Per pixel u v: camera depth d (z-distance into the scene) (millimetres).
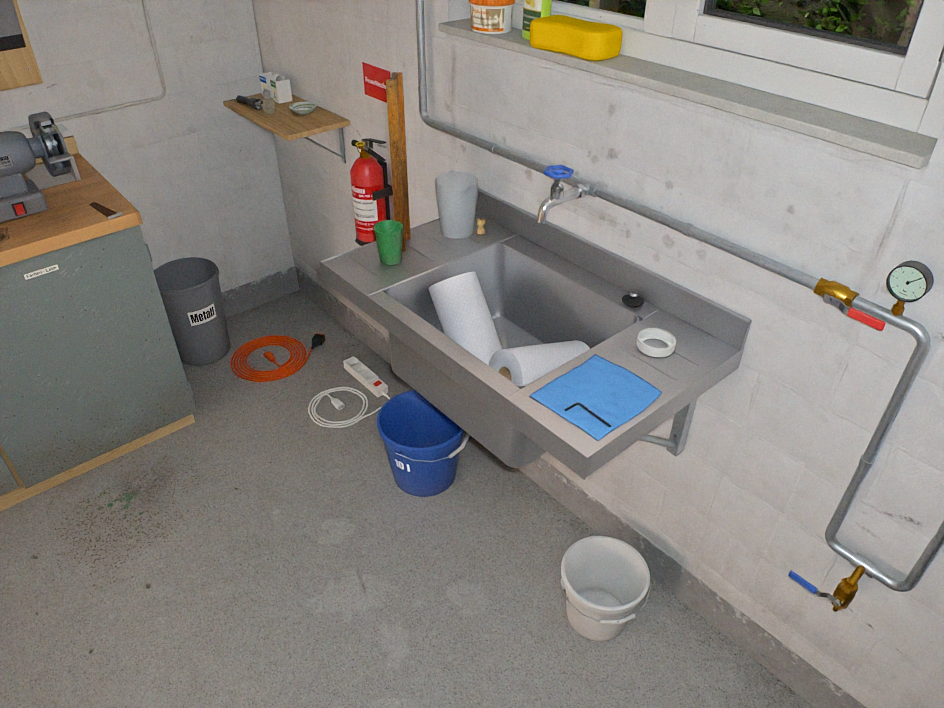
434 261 1732
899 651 1434
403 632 1869
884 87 1109
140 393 2271
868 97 1139
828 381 1325
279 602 1939
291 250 3155
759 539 1627
